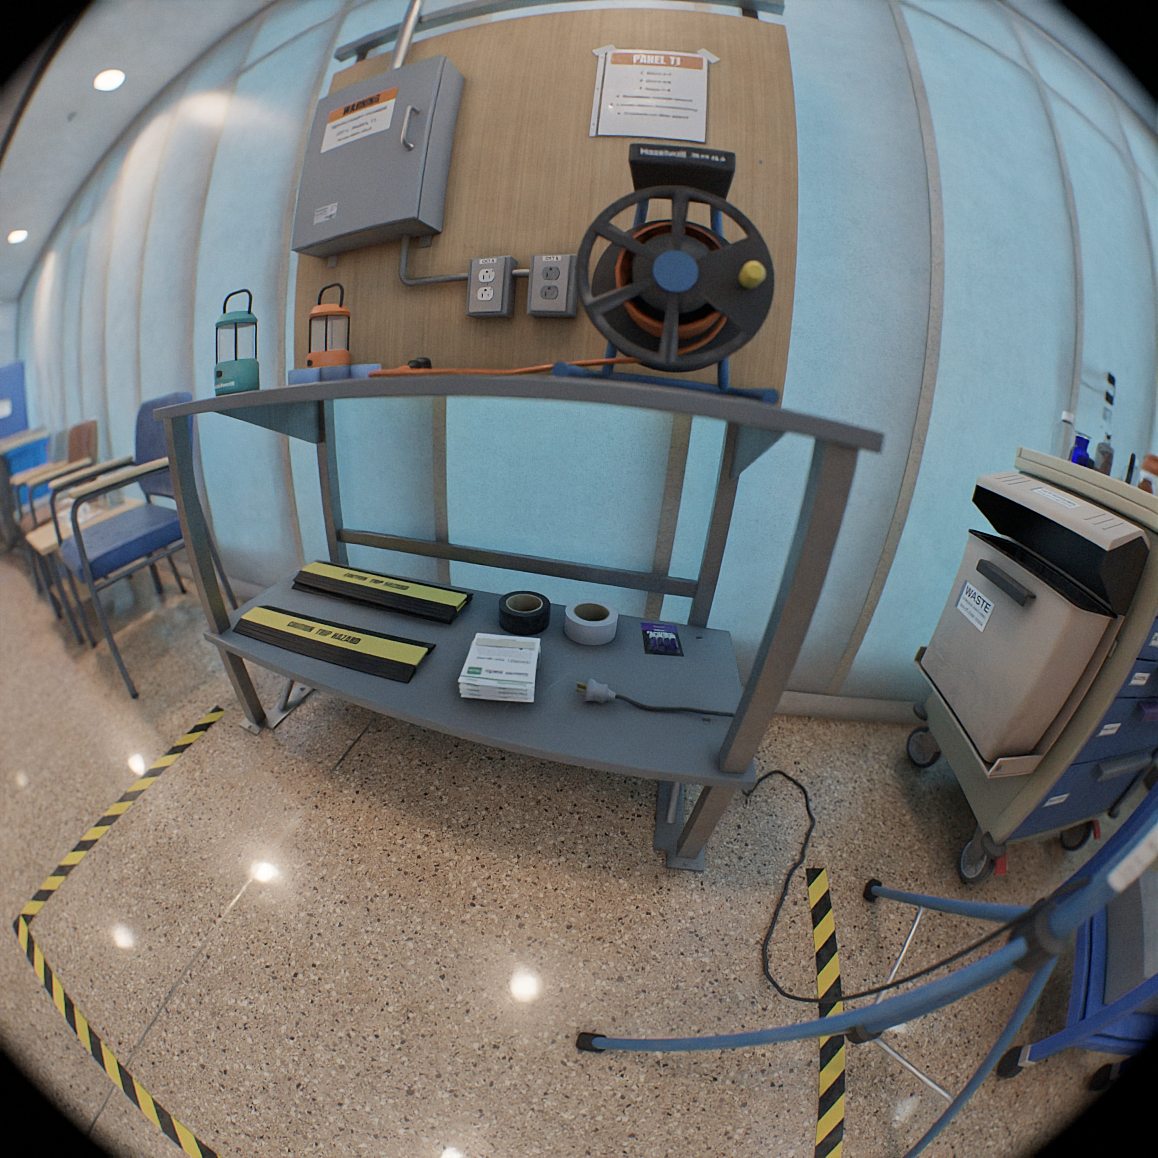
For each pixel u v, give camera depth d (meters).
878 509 0.842
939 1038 0.216
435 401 0.963
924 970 0.209
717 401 0.376
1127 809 0.394
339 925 0.499
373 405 1.001
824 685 1.058
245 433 1.124
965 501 0.768
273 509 1.217
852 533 0.881
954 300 0.587
